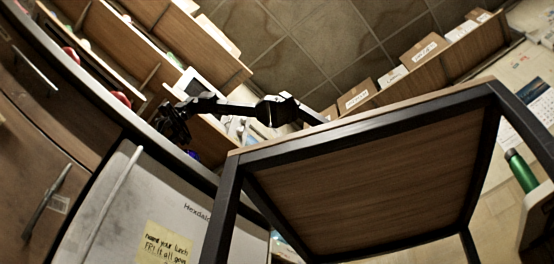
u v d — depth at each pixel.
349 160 0.403
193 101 0.799
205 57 1.738
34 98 0.366
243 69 1.785
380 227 0.540
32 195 0.296
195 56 1.736
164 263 0.435
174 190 0.555
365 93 2.005
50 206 0.317
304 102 2.550
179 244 0.487
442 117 0.304
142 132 0.542
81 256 0.287
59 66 0.432
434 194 0.454
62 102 0.423
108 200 0.379
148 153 0.587
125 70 1.285
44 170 0.335
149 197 0.493
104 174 0.434
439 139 0.361
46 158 0.348
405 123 0.316
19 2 0.779
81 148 0.423
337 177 0.431
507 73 1.277
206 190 0.661
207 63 1.769
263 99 0.726
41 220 0.291
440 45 1.582
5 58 0.321
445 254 1.029
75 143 0.415
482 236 0.925
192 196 0.587
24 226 0.258
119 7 1.461
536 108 0.981
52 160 0.358
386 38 2.034
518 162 0.607
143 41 1.169
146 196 0.488
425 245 1.152
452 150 0.374
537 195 0.450
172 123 0.754
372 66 2.228
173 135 0.728
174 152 0.589
